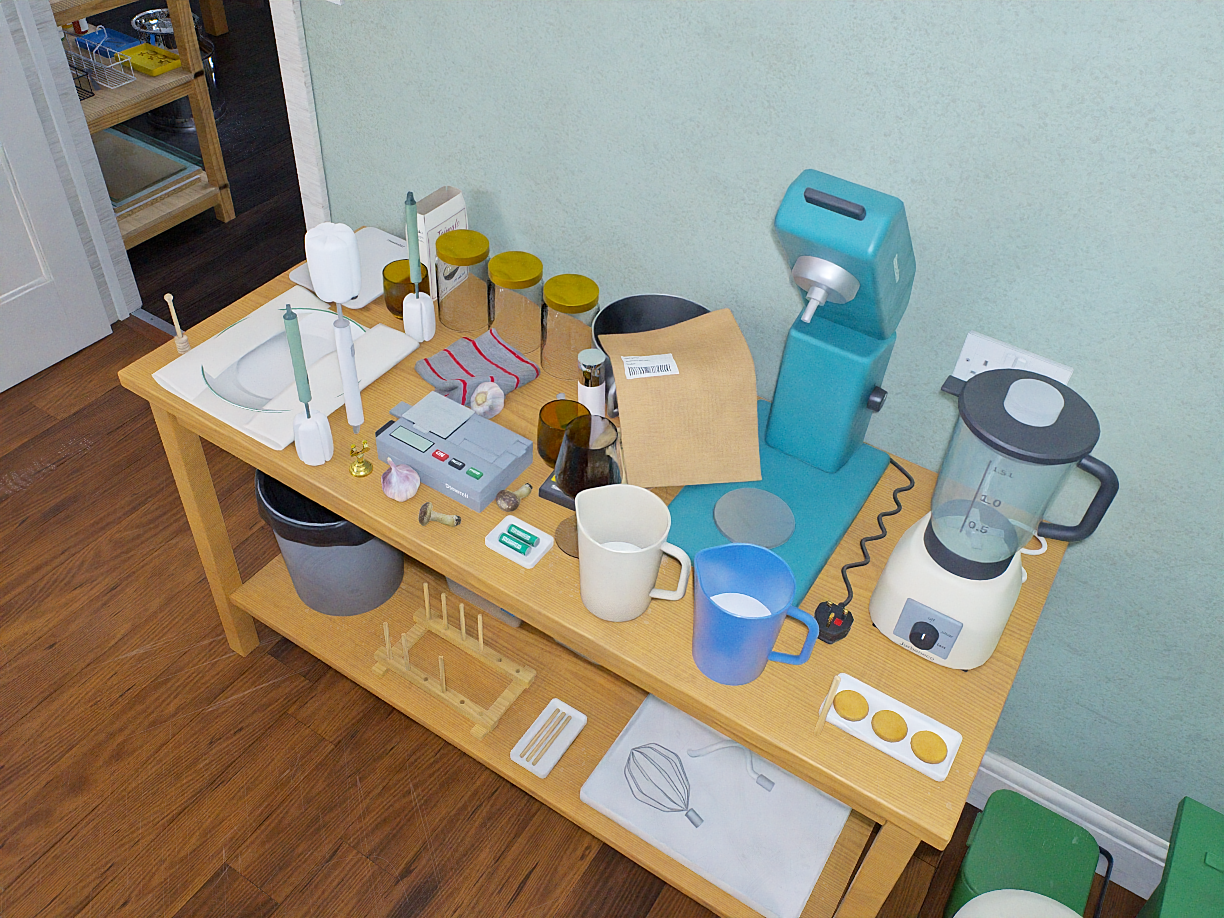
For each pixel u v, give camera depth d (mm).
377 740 1994
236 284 3069
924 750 1191
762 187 1470
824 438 1452
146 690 2041
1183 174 1162
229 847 1820
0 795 1863
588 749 1787
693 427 1434
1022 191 1272
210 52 3654
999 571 1215
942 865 1883
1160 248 1221
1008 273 1343
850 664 1287
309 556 1816
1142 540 1461
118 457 2509
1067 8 1131
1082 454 1057
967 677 1284
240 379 1602
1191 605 1478
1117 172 1199
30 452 2502
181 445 1700
